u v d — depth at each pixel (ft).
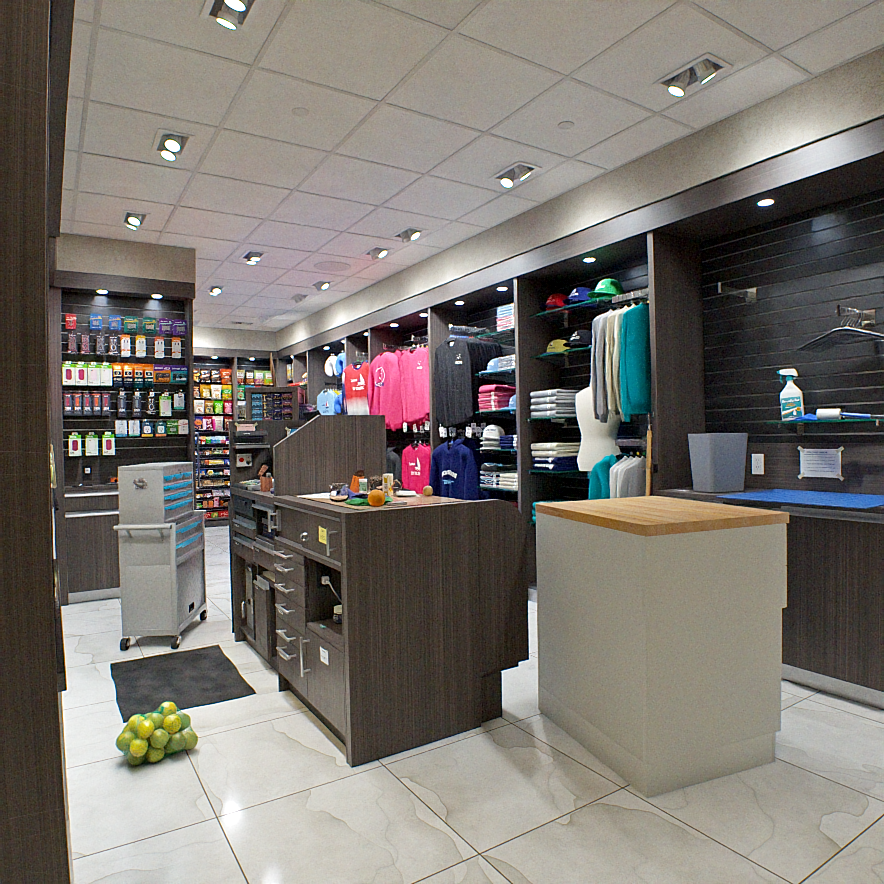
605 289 13.546
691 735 6.961
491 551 8.703
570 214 13.350
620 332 12.065
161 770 7.516
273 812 6.647
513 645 8.907
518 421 15.192
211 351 28.859
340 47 8.207
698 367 12.421
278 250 17.287
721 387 12.170
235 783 7.230
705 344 12.448
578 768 7.444
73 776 7.346
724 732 7.123
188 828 6.352
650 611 6.762
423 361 19.039
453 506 8.369
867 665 8.632
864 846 5.743
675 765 6.890
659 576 6.800
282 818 6.537
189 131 10.381
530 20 7.715
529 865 5.730
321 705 8.358
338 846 6.064
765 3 7.349
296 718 8.965
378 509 7.858
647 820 6.360
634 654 6.956
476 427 17.429
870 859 5.553
